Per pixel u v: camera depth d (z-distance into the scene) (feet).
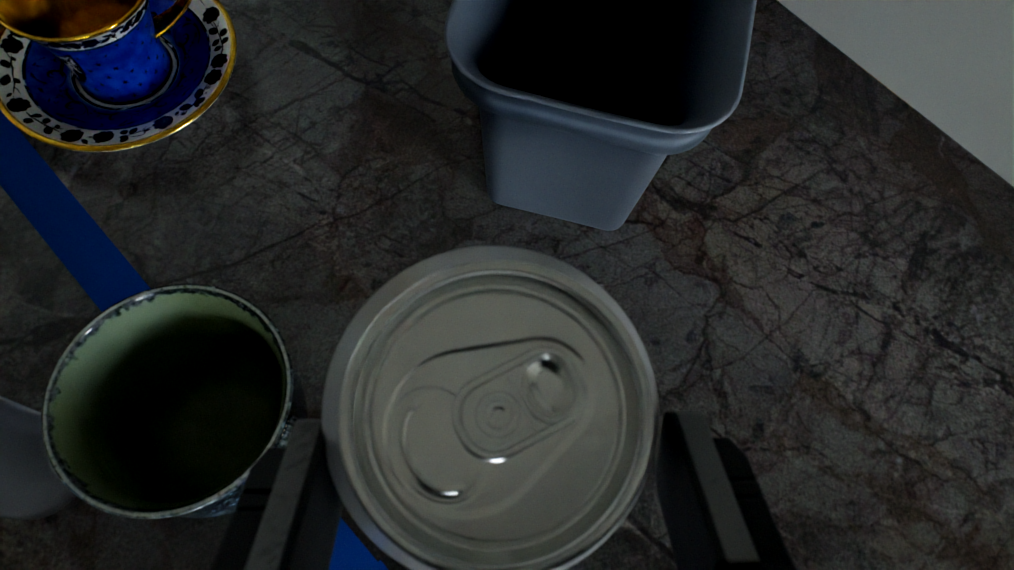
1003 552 1.225
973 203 1.512
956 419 1.314
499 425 0.409
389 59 1.531
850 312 1.384
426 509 0.402
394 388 0.409
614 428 0.419
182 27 1.452
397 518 0.400
